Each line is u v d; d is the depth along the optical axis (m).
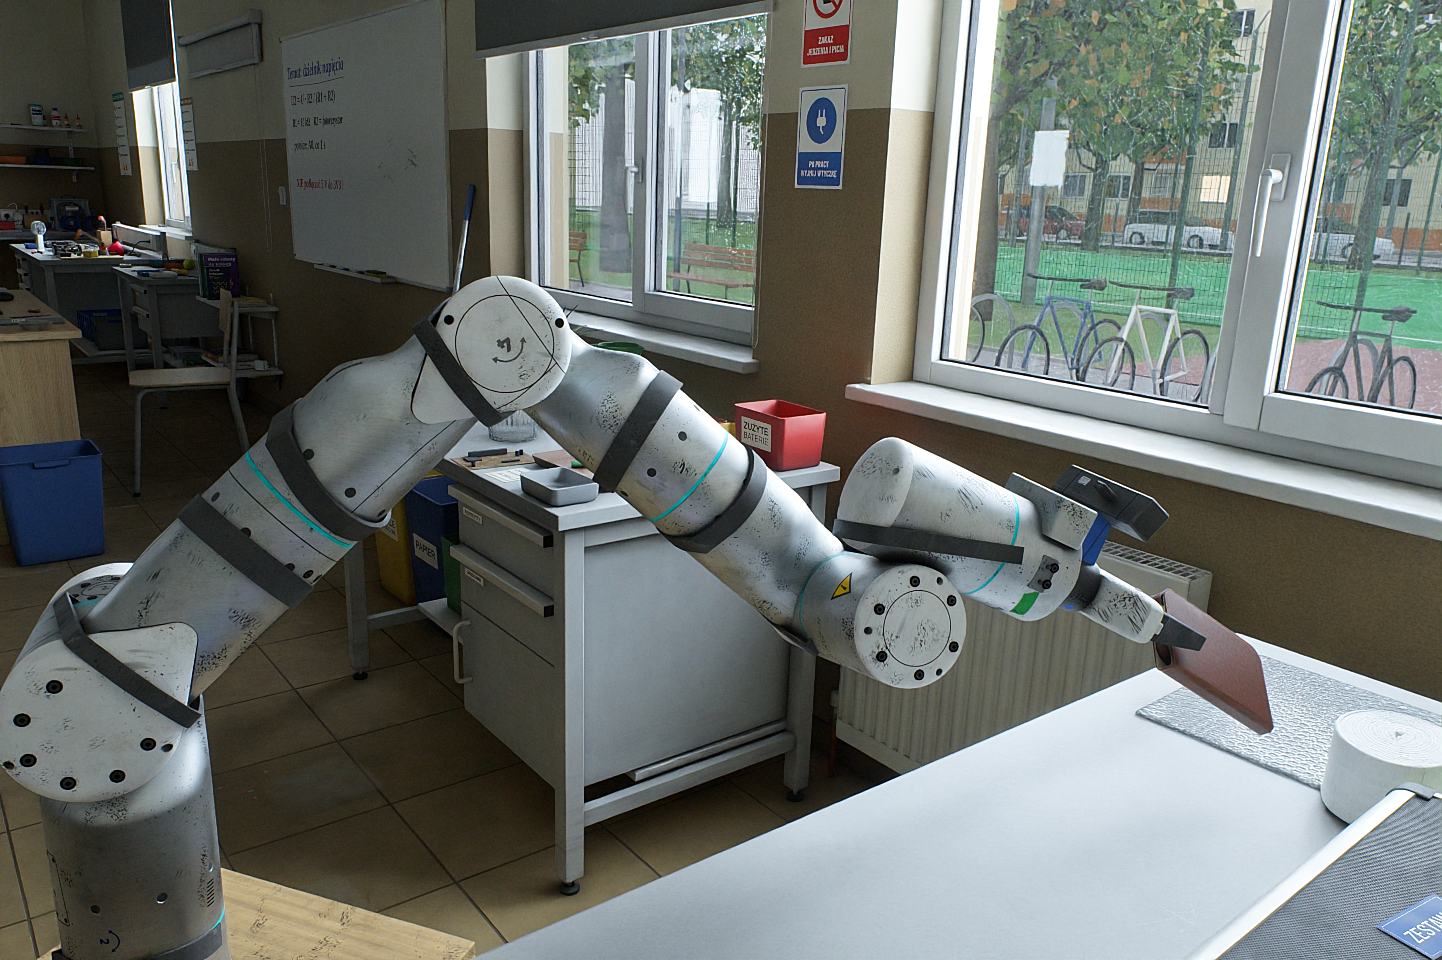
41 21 8.678
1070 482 0.987
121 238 7.639
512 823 2.256
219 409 6.112
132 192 8.207
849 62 2.227
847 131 2.259
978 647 2.033
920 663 0.863
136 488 4.414
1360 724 1.029
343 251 4.705
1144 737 1.155
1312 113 1.640
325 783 2.379
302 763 2.458
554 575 1.885
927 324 2.320
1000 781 1.057
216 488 0.786
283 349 5.654
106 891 0.849
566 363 0.799
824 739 2.572
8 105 8.672
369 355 4.663
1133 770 1.087
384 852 2.144
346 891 2.023
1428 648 1.513
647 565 2.018
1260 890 0.902
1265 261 1.719
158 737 0.767
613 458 0.886
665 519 0.919
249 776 2.398
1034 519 0.902
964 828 0.976
